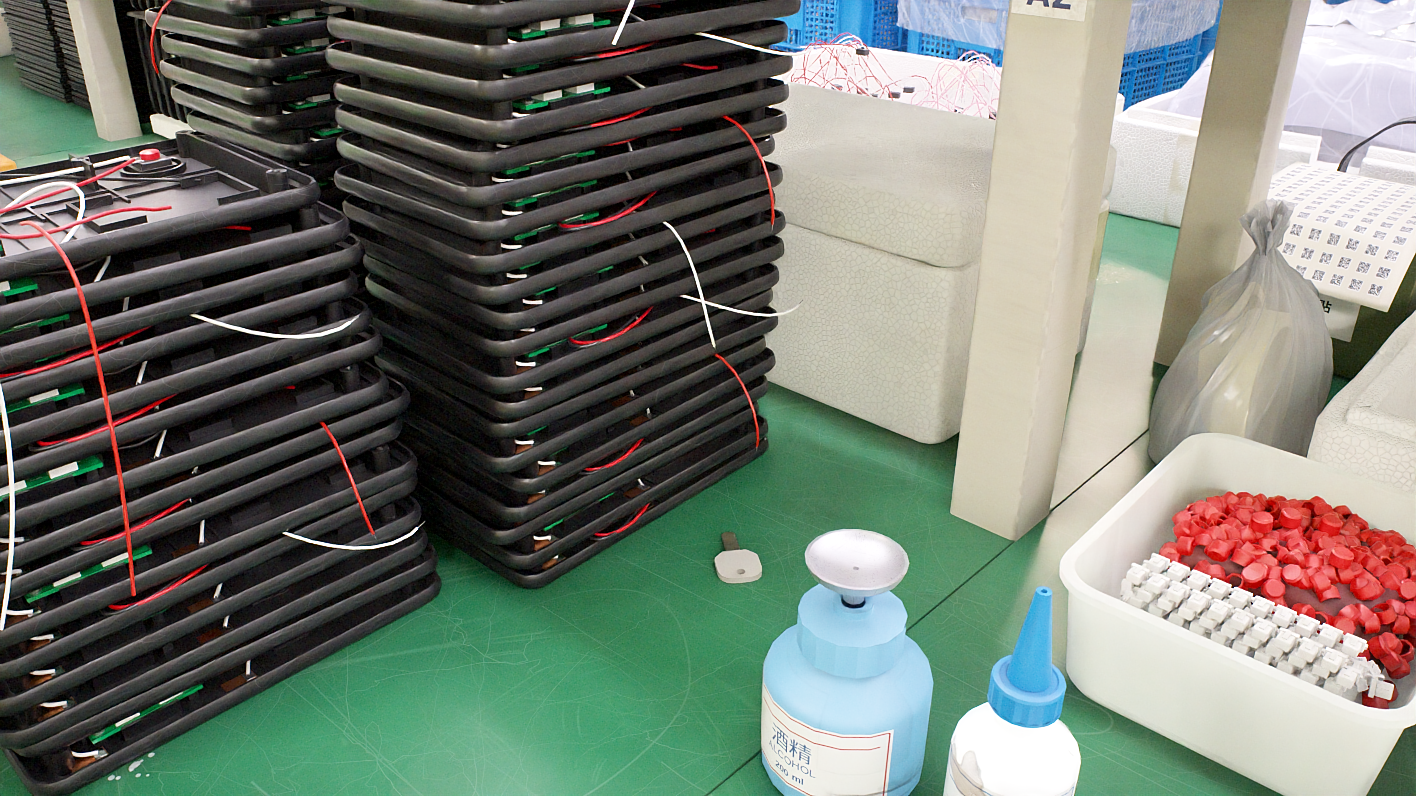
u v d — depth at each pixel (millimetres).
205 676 457
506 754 443
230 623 467
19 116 1433
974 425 566
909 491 617
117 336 411
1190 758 439
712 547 570
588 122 451
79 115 1433
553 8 418
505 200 445
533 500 525
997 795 353
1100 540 476
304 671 486
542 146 446
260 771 434
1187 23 2831
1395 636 449
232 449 430
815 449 659
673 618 519
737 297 567
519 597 533
